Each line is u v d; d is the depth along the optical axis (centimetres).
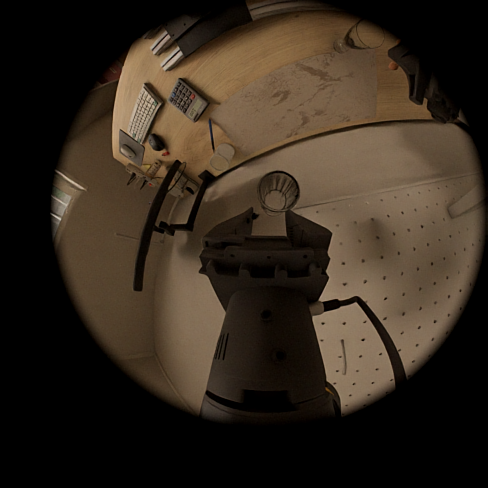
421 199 11.4
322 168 30.4
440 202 8.1
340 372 5.9
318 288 5.7
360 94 17.5
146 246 13.9
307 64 14.0
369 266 13.9
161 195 18.2
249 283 5.5
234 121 31.4
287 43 9.4
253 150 43.4
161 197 18.2
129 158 34.6
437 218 8.1
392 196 15.6
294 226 10.0
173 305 36.4
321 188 28.0
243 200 41.0
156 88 13.6
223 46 9.2
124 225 47.2
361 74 12.0
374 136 25.1
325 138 35.5
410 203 12.9
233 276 5.4
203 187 53.2
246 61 14.1
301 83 19.3
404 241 11.7
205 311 27.2
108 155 31.6
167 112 22.8
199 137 35.7
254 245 6.1
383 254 13.3
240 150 43.2
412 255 9.9
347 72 13.0
